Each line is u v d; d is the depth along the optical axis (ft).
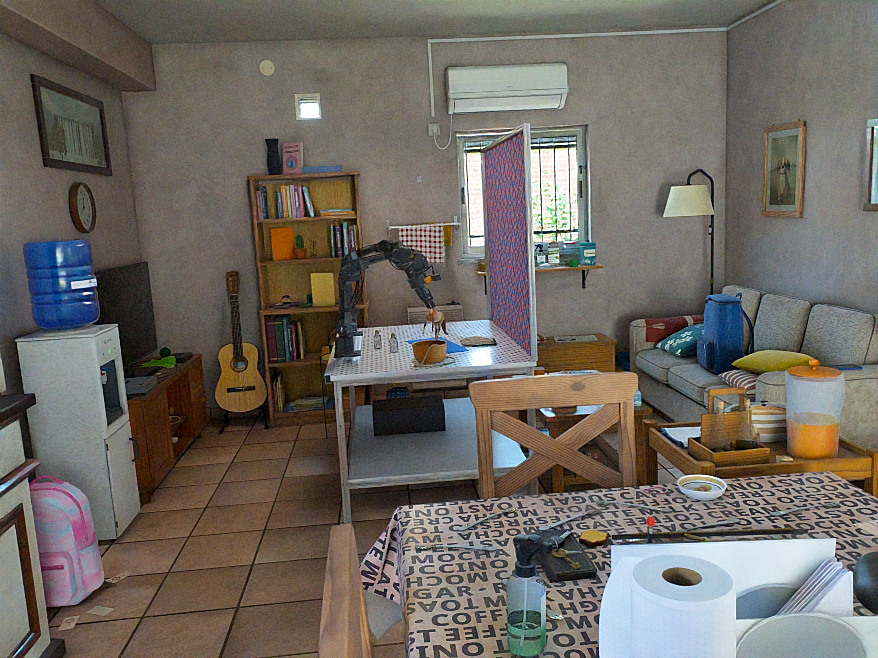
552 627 3.656
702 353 13.634
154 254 16.798
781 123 15.176
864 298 12.958
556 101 16.605
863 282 12.957
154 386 12.858
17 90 11.445
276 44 16.345
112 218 15.103
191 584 9.602
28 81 11.835
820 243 14.114
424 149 16.972
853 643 2.980
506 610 3.829
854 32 12.801
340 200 16.915
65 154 12.967
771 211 15.621
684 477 5.312
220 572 9.880
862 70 12.652
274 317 16.579
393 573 5.195
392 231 17.192
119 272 13.518
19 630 7.404
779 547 3.143
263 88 16.461
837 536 4.464
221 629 8.511
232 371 16.542
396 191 17.060
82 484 10.811
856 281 13.141
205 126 16.475
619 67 17.082
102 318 12.552
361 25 15.381
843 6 13.051
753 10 15.996
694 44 17.155
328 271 17.137
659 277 17.931
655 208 17.662
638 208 17.626
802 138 14.364
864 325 11.375
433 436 12.772
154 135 16.410
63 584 9.072
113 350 11.224
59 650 8.097
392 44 16.560
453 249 17.382
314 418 16.647
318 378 17.501
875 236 12.576
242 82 16.403
